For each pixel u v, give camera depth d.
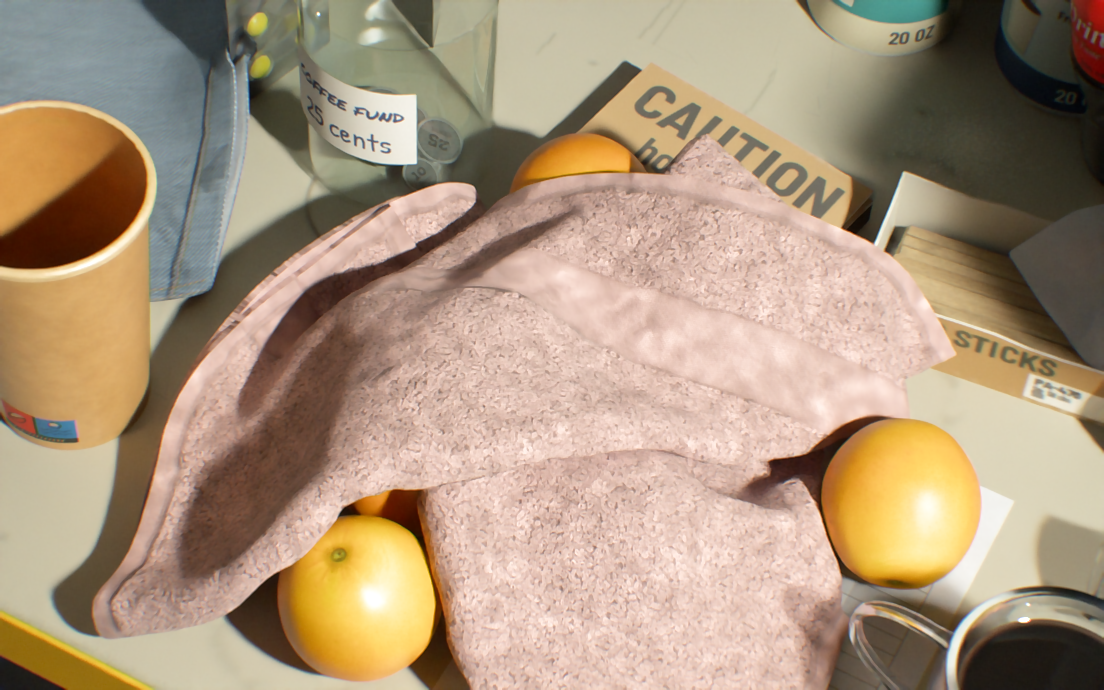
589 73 1.263
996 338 1.132
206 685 1.054
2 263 1.107
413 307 1.071
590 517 1.031
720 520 1.043
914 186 1.169
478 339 1.050
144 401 1.129
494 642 1.018
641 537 1.027
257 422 1.081
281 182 1.214
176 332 1.159
